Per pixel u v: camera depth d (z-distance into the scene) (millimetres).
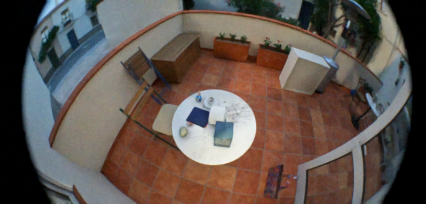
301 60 1611
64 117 520
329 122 1648
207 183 1182
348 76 1994
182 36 2369
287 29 1976
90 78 839
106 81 1105
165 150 1415
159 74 1855
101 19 2673
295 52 1656
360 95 1500
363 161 312
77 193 222
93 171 811
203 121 899
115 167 1144
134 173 1155
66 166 346
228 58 2698
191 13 2266
